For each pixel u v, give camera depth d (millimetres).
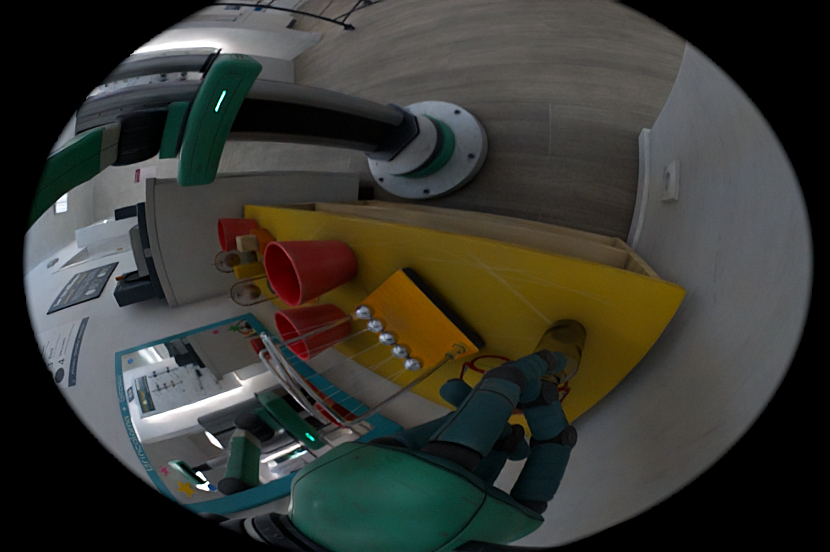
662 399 101
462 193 796
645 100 312
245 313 558
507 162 672
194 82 178
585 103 443
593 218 578
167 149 225
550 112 524
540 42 371
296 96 377
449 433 55
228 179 535
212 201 524
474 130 646
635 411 129
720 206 102
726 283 87
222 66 115
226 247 474
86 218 1484
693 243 165
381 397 353
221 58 116
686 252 182
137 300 398
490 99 607
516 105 572
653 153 324
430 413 321
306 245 284
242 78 158
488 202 755
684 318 145
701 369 76
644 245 389
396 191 892
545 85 480
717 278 103
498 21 369
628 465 58
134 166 2317
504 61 497
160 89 123
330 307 388
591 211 576
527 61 455
